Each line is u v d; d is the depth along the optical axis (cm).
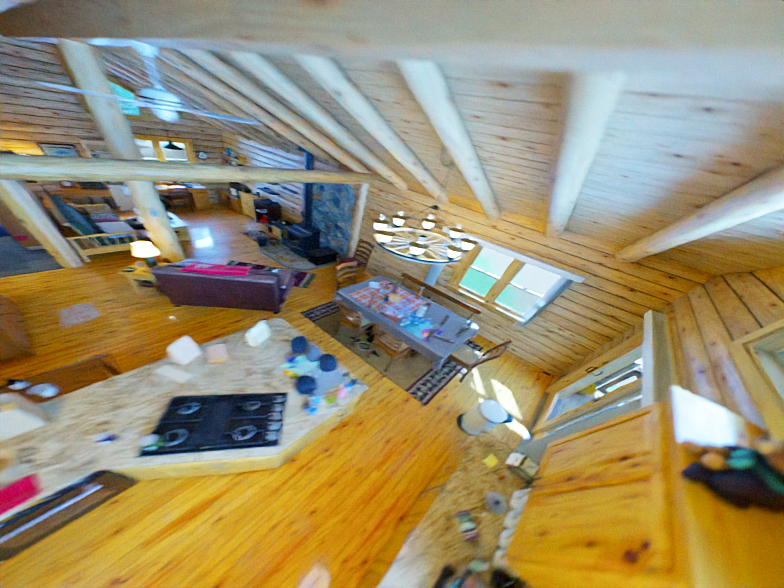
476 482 202.6
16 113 500.7
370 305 389.9
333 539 219.0
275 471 252.7
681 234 174.5
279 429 210.2
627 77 101.8
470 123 181.6
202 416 208.5
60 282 419.7
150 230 415.6
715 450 94.7
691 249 231.7
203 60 241.6
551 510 134.4
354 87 192.3
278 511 228.1
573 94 100.0
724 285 239.1
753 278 213.3
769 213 143.7
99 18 179.7
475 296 461.6
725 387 151.4
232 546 205.6
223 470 225.7
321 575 200.7
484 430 241.2
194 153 724.4
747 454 86.0
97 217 532.3
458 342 361.1
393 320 374.9
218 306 421.3
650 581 79.1
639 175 159.1
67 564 184.5
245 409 219.1
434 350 339.4
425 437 306.9
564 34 52.0
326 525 225.8
